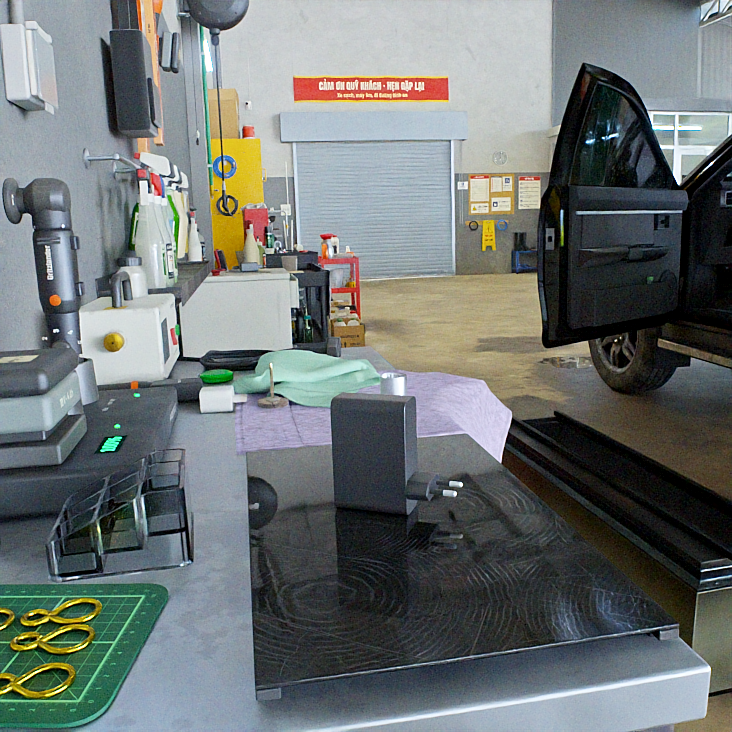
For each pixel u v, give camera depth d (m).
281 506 0.537
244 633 0.391
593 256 3.022
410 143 13.649
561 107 14.018
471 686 0.340
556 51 13.785
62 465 0.563
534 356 5.623
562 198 2.988
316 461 0.638
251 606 0.420
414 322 7.758
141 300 1.090
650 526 1.680
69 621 0.395
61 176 1.178
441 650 0.348
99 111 1.533
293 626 0.374
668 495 1.999
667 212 3.449
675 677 0.343
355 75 13.234
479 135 13.867
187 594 0.435
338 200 13.608
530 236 14.449
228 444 0.740
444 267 14.187
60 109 1.193
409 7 13.167
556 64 13.835
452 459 0.631
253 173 5.790
